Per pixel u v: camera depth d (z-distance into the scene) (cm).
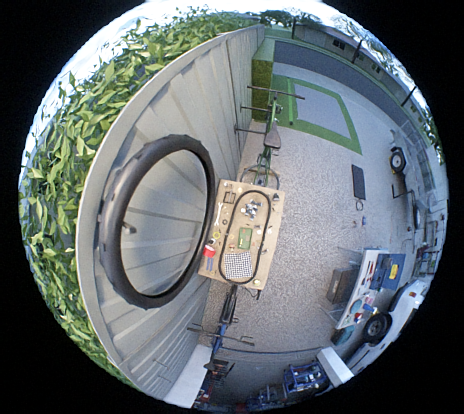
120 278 16.6
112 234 16.0
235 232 101.3
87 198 14.8
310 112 225.0
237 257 96.5
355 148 195.9
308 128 214.6
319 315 133.6
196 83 40.4
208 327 149.0
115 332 13.3
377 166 180.5
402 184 156.4
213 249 96.9
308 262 162.9
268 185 195.8
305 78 265.7
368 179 177.9
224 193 109.3
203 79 42.3
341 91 247.8
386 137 194.2
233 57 59.6
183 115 41.5
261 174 200.8
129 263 28.0
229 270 94.6
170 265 54.8
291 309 146.1
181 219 59.9
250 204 104.2
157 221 42.5
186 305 76.9
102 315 12.0
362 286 82.6
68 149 23.3
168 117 34.6
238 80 90.9
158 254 43.4
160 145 25.1
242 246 98.0
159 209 41.5
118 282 16.1
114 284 15.5
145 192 33.3
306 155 201.5
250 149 212.8
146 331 29.4
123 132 20.2
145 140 28.6
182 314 73.1
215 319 153.0
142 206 32.9
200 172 70.1
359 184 175.1
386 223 150.0
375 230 153.3
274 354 117.5
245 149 213.6
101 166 17.1
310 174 193.2
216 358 123.4
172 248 54.0
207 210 79.3
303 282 156.0
